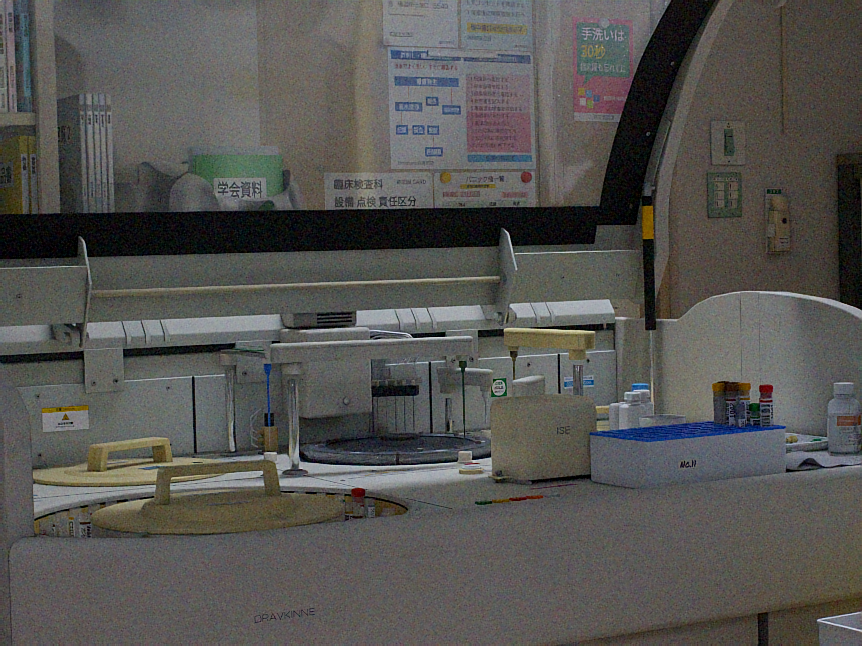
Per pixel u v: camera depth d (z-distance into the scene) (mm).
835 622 2086
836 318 2604
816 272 4979
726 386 2328
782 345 2709
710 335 2859
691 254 4764
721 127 4797
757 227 4872
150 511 2066
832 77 4992
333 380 2714
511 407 2297
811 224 4966
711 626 2224
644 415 2567
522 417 2278
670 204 4766
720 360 2839
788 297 2693
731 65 4816
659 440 2193
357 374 2733
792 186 4930
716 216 4795
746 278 4858
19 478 1868
